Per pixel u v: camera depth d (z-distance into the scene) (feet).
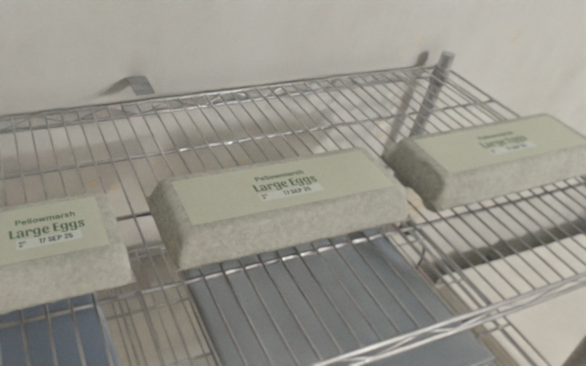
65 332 2.609
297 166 2.128
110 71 2.805
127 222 3.415
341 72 3.374
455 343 2.951
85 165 2.393
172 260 1.823
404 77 3.432
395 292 3.227
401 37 3.394
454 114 3.989
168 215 1.887
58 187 3.083
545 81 4.171
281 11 2.978
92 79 2.793
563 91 4.330
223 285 3.159
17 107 2.730
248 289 3.160
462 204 2.195
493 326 4.024
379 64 3.452
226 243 1.838
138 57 2.819
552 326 4.056
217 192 1.962
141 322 4.002
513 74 3.985
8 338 2.557
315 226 1.951
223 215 1.866
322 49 3.223
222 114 3.219
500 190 2.255
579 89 4.397
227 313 3.001
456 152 2.297
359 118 3.654
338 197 1.996
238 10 2.879
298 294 3.161
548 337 3.970
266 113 3.337
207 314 2.985
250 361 2.773
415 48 3.488
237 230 1.839
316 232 1.961
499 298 4.251
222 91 2.989
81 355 1.632
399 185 2.085
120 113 2.964
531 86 4.141
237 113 3.256
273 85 3.091
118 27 2.691
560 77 4.214
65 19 2.574
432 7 3.352
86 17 2.605
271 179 2.049
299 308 3.080
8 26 2.498
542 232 5.540
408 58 3.514
